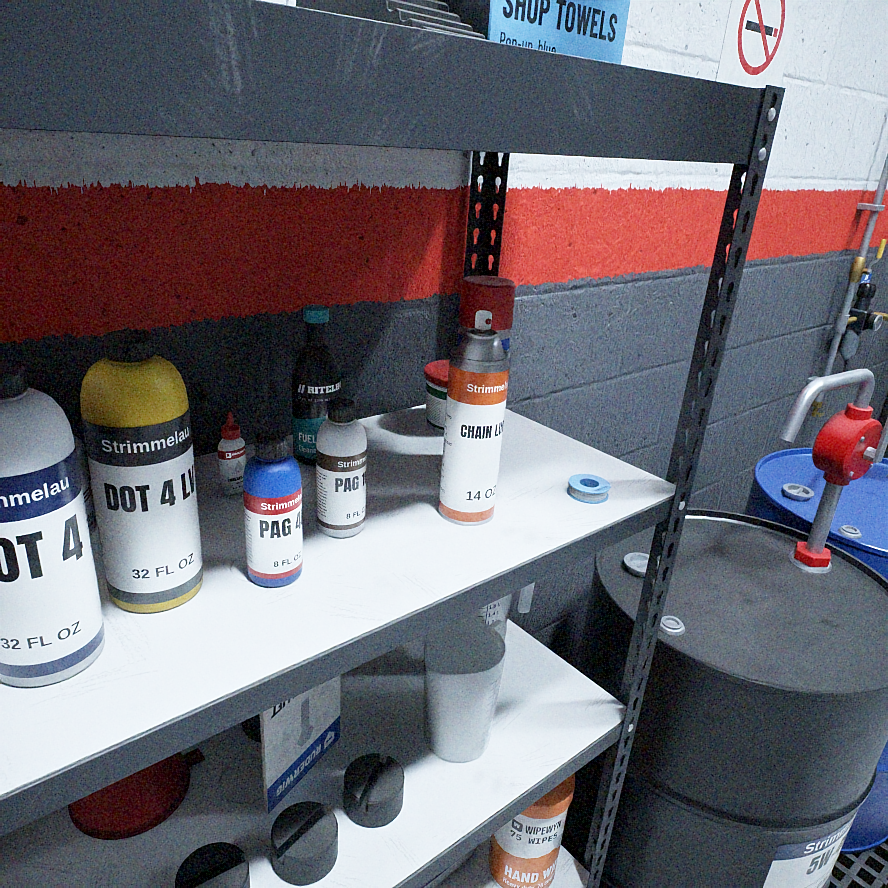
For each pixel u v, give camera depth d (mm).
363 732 1007
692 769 1200
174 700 536
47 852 816
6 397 471
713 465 1970
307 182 913
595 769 1378
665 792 1241
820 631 1248
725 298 802
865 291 2109
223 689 550
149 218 807
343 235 974
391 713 1043
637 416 1625
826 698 1081
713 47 1335
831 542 1552
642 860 1326
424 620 663
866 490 1792
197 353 900
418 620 657
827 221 1889
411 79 456
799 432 2290
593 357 1438
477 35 671
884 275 2280
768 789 1167
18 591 501
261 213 889
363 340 1058
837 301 2116
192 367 902
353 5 650
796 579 1396
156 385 557
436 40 458
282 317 958
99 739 499
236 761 948
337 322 1017
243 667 573
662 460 1774
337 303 1006
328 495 738
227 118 392
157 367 565
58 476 493
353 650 614
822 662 1172
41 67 331
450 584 696
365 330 1054
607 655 1301
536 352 1320
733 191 793
